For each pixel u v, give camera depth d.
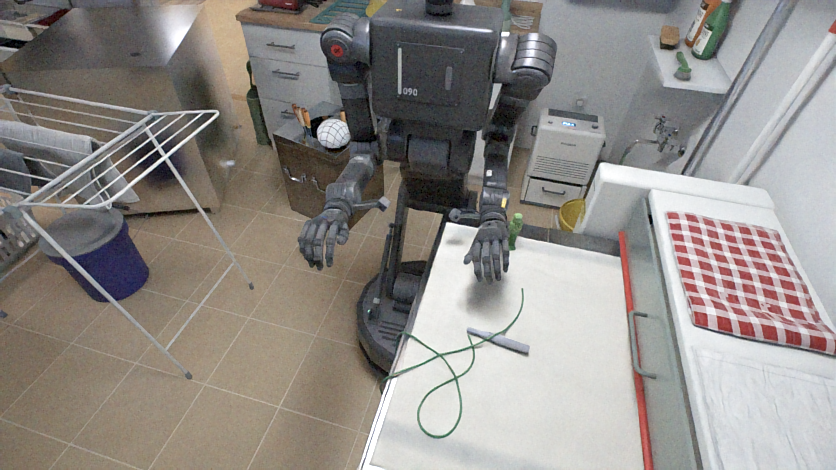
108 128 1.990
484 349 0.922
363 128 1.164
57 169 1.459
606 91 2.595
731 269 0.843
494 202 1.046
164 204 2.335
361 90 1.081
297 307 1.988
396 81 0.993
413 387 0.858
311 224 0.831
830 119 0.939
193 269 2.143
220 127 2.537
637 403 0.808
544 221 2.455
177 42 2.028
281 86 2.538
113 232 1.821
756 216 0.970
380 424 0.805
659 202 1.000
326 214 0.867
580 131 2.162
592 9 2.325
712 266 0.848
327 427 1.597
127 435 1.563
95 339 1.846
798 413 0.633
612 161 2.748
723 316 0.749
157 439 1.555
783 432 0.613
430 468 0.750
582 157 2.241
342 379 1.736
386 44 0.941
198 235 2.318
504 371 0.885
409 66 0.960
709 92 1.433
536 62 0.890
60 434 1.561
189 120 2.053
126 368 1.752
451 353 0.914
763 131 1.073
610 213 1.121
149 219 2.403
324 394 1.689
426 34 0.903
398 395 0.846
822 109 0.970
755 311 0.766
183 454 1.520
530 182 2.434
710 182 1.053
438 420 0.811
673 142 1.802
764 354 0.714
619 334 0.955
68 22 2.195
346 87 1.074
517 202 2.574
